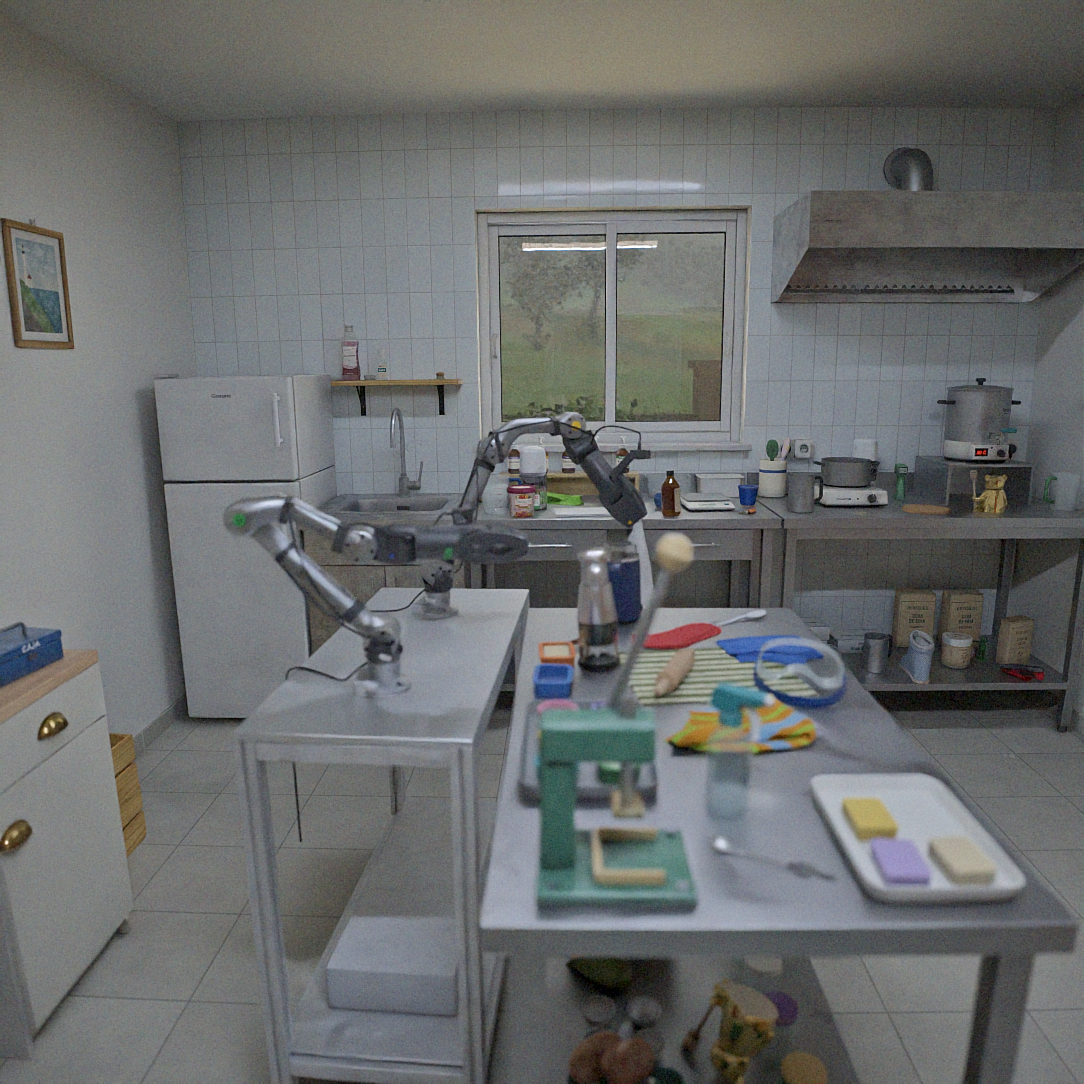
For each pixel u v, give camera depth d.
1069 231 2.972
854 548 3.815
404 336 3.682
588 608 1.599
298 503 1.547
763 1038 1.408
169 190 3.463
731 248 3.641
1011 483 3.489
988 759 3.082
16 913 1.681
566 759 0.917
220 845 2.578
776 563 3.843
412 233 3.588
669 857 0.972
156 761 3.141
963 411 3.373
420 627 2.020
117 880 2.079
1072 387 3.341
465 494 1.983
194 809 2.793
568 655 1.619
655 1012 1.587
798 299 3.553
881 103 3.366
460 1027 1.660
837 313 3.599
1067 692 3.250
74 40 2.599
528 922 0.883
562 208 3.573
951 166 3.455
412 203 3.562
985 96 3.251
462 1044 1.537
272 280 3.649
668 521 3.128
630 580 1.896
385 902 1.905
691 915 0.890
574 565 3.876
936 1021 1.834
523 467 3.283
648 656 1.688
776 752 1.269
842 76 3.051
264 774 1.483
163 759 3.157
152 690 3.333
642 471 3.774
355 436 3.783
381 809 2.794
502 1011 1.895
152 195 3.318
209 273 3.651
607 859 0.969
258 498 1.527
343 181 3.551
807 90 3.215
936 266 3.504
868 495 3.329
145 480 3.285
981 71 2.969
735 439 3.813
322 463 3.575
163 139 3.400
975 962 2.018
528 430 2.128
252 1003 1.918
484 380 3.795
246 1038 1.813
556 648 1.660
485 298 3.718
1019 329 3.585
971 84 3.112
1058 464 3.448
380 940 1.775
